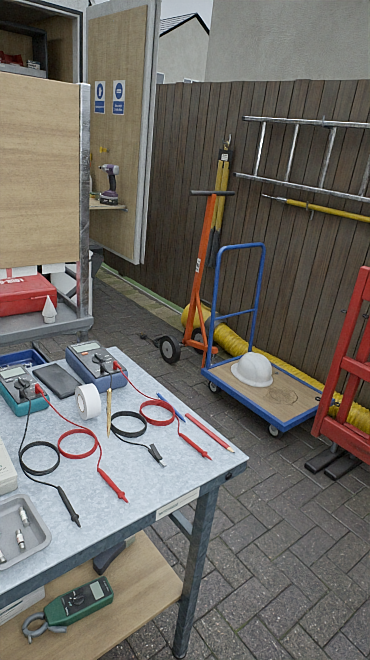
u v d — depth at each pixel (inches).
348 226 90.96
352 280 92.72
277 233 106.32
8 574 25.18
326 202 93.91
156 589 46.07
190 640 51.56
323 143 91.74
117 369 43.72
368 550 66.07
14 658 38.73
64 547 27.19
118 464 34.42
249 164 109.07
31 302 53.29
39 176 42.02
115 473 33.49
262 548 64.40
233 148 112.26
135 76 99.62
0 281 54.71
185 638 48.06
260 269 100.17
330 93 88.26
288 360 111.54
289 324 108.93
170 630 52.37
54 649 39.76
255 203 110.00
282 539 66.25
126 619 42.90
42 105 39.56
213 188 121.07
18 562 25.17
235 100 108.47
